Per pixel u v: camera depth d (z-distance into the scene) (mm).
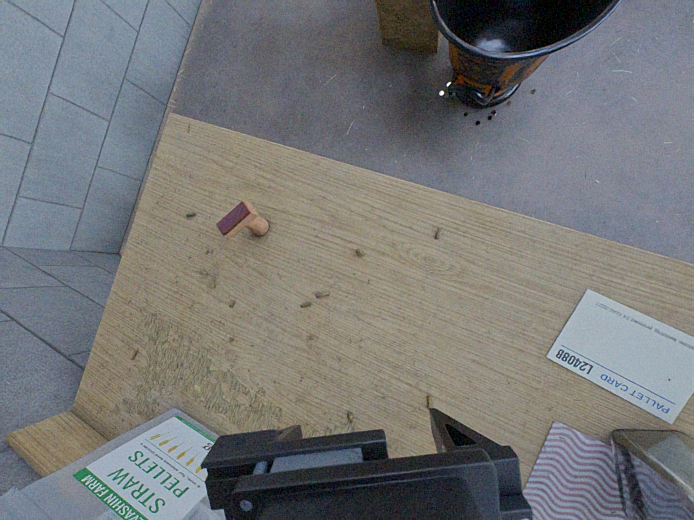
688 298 309
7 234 1258
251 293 460
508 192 1156
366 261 410
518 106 1160
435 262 383
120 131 1513
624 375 320
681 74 1016
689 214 994
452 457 107
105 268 1441
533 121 1143
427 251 387
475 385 363
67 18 1188
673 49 1028
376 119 1324
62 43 1201
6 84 1103
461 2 976
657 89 1035
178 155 515
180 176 512
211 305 481
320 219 433
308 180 441
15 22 1069
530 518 124
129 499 322
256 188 466
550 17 959
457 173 1214
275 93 1482
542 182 1124
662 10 1042
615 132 1065
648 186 1030
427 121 1259
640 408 316
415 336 386
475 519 88
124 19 1359
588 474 325
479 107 1182
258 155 468
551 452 336
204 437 443
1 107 1113
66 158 1349
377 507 96
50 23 1150
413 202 395
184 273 499
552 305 343
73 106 1305
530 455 343
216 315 477
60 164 1337
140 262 529
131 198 1690
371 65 1343
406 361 388
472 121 1207
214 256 483
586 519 323
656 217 1019
